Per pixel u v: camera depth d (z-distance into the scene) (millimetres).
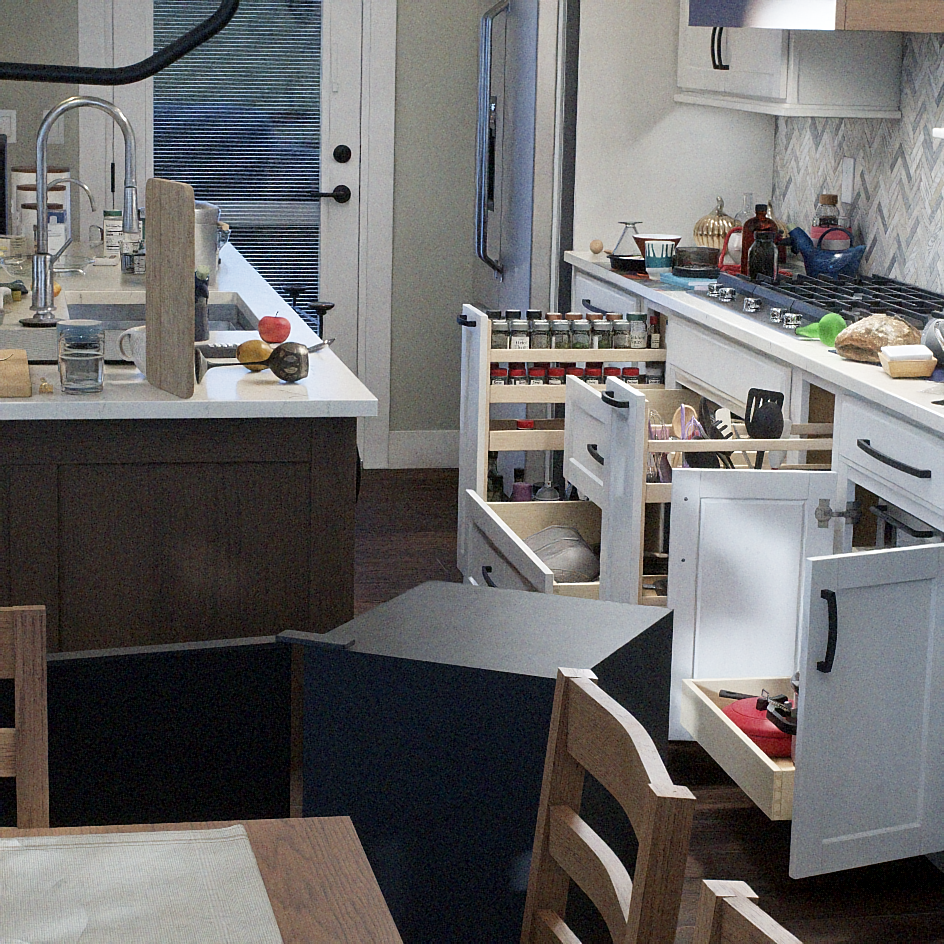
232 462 4236
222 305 5826
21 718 2553
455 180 8295
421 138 8243
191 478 4228
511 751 3417
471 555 5980
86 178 8031
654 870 1993
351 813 3537
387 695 3480
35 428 4149
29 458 4157
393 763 3495
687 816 1989
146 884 2242
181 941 2108
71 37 7948
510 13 7326
